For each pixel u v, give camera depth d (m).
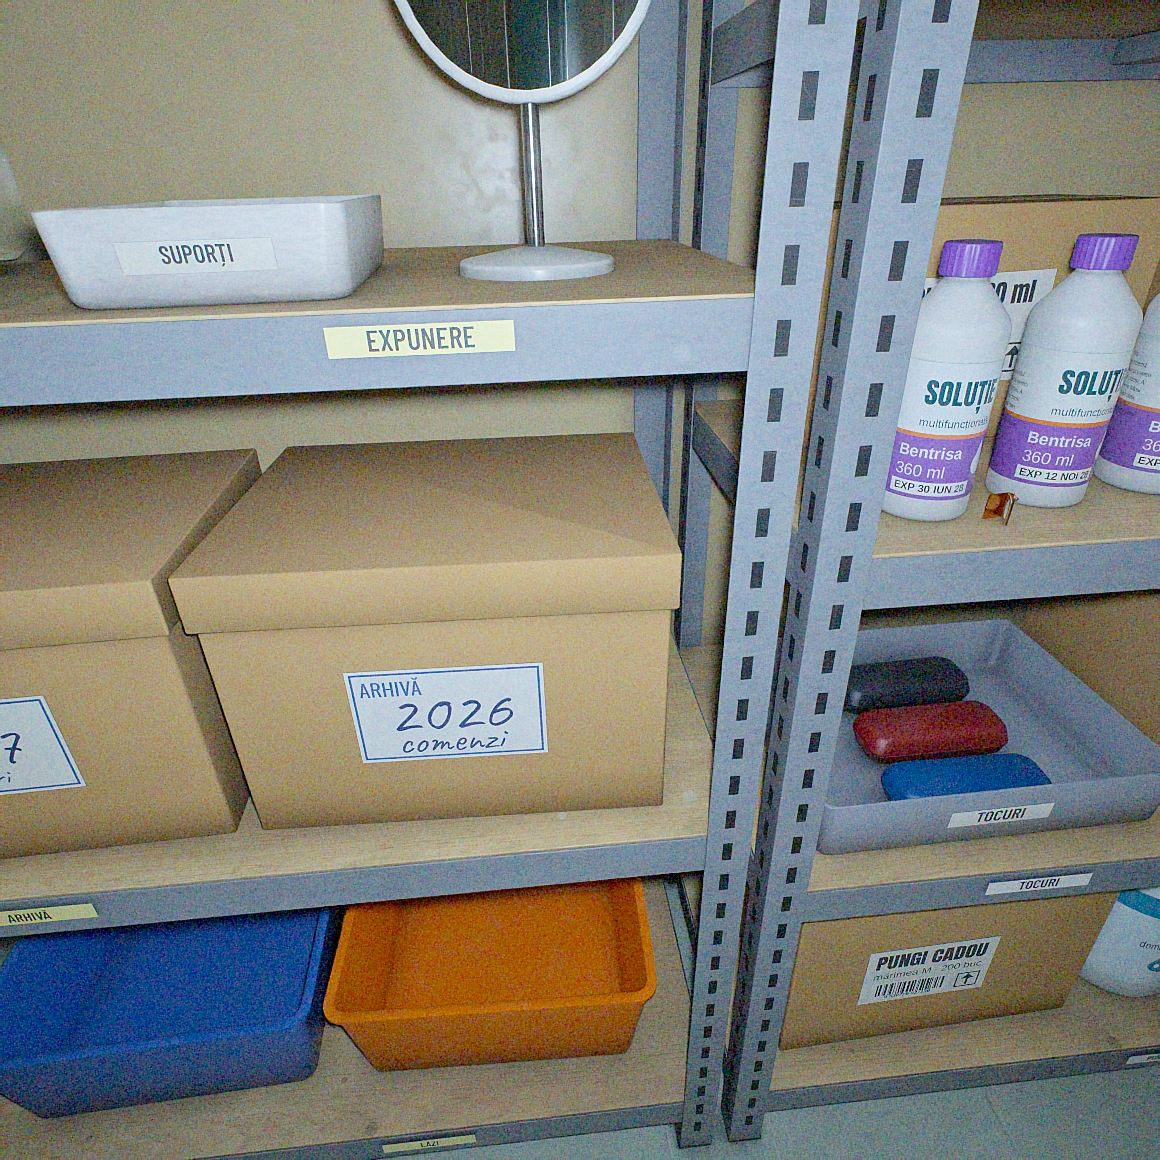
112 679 0.531
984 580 0.503
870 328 0.409
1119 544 0.499
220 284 0.398
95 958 0.941
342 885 0.590
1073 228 0.606
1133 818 0.702
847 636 0.513
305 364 0.393
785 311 0.401
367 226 0.477
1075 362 0.495
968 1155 0.842
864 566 0.486
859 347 0.414
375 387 0.402
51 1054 0.726
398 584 0.506
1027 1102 0.887
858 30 0.615
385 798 0.609
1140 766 0.720
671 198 0.726
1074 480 0.533
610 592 0.519
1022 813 0.677
